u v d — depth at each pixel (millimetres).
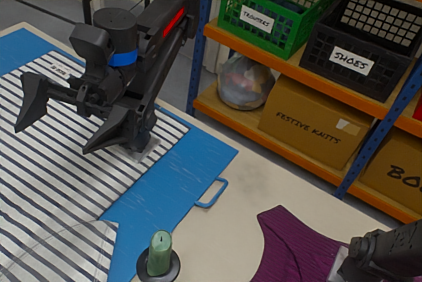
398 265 558
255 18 1649
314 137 1851
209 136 944
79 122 909
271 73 2102
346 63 1547
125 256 715
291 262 757
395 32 1834
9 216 734
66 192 781
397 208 1802
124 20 585
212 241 769
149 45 674
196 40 1859
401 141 1655
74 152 849
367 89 1567
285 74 1694
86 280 673
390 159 1714
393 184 1774
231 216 813
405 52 1806
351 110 1741
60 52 1065
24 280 663
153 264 509
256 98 2001
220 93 2067
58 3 2803
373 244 629
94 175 817
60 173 809
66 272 679
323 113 1752
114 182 812
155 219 772
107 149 867
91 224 744
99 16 581
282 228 794
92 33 522
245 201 843
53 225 732
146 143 860
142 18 725
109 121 533
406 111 1555
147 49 670
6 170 798
